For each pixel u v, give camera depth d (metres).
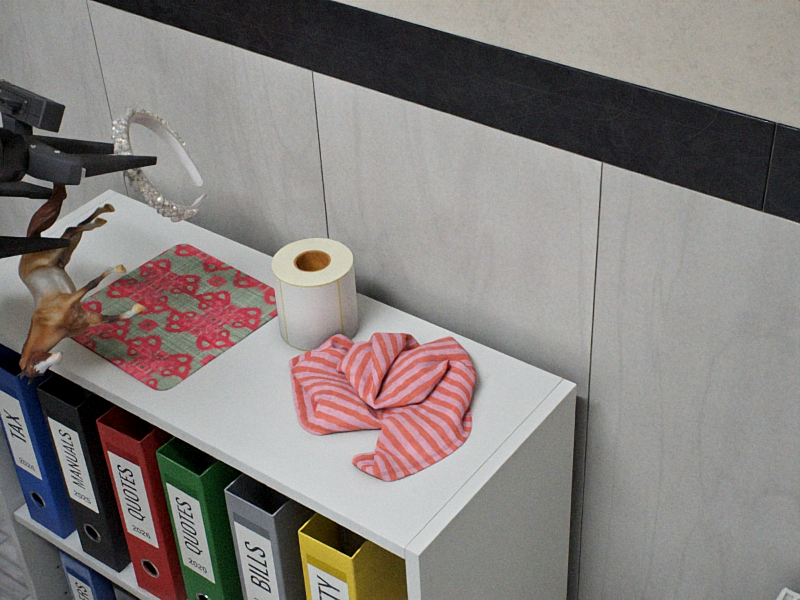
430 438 1.425
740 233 1.288
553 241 1.449
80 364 1.574
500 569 1.503
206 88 1.685
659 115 1.272
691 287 1.363
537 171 1.409
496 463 1.404
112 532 1.789
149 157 1.464
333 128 1.575
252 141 1.685
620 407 1.525
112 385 1.539
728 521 1.515
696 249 1.332
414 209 1.563
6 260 1.761
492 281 1.545
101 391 1.542
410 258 1.615
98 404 1.676
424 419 1.441
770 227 1.263
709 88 1.224
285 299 1.537
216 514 1.587
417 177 1.530
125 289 1.691
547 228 1.444
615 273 1.418
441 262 1.583
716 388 1.416
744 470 1.456
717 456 1.470
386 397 1.463
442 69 1.414
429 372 1.477
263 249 1.796
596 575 1.723
